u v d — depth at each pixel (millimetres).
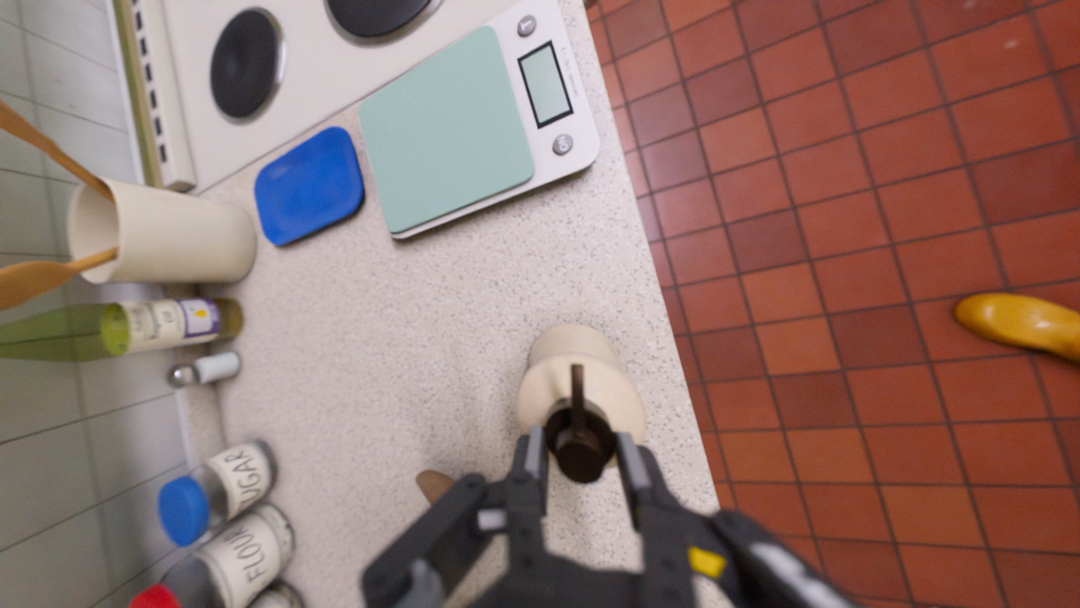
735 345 935
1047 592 729
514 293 310
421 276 350
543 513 134
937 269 776
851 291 835
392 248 364
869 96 809
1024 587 742
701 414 974
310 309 417
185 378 408
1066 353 679
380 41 364
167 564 410
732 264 931
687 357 983
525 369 309
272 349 449
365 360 385
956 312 758
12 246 355
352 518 402
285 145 424
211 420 487
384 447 379
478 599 87
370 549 393
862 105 815
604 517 286
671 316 996
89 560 353
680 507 104
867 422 833
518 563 89
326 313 407
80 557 347
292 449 441
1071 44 688
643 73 1000
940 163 767
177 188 512
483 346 325
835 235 843
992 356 747
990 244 742
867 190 817
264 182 428
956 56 751
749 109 903
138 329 352
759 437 922
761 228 902
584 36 277
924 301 788
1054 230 706
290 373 437
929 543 798
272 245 441
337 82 395
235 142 475
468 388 333
